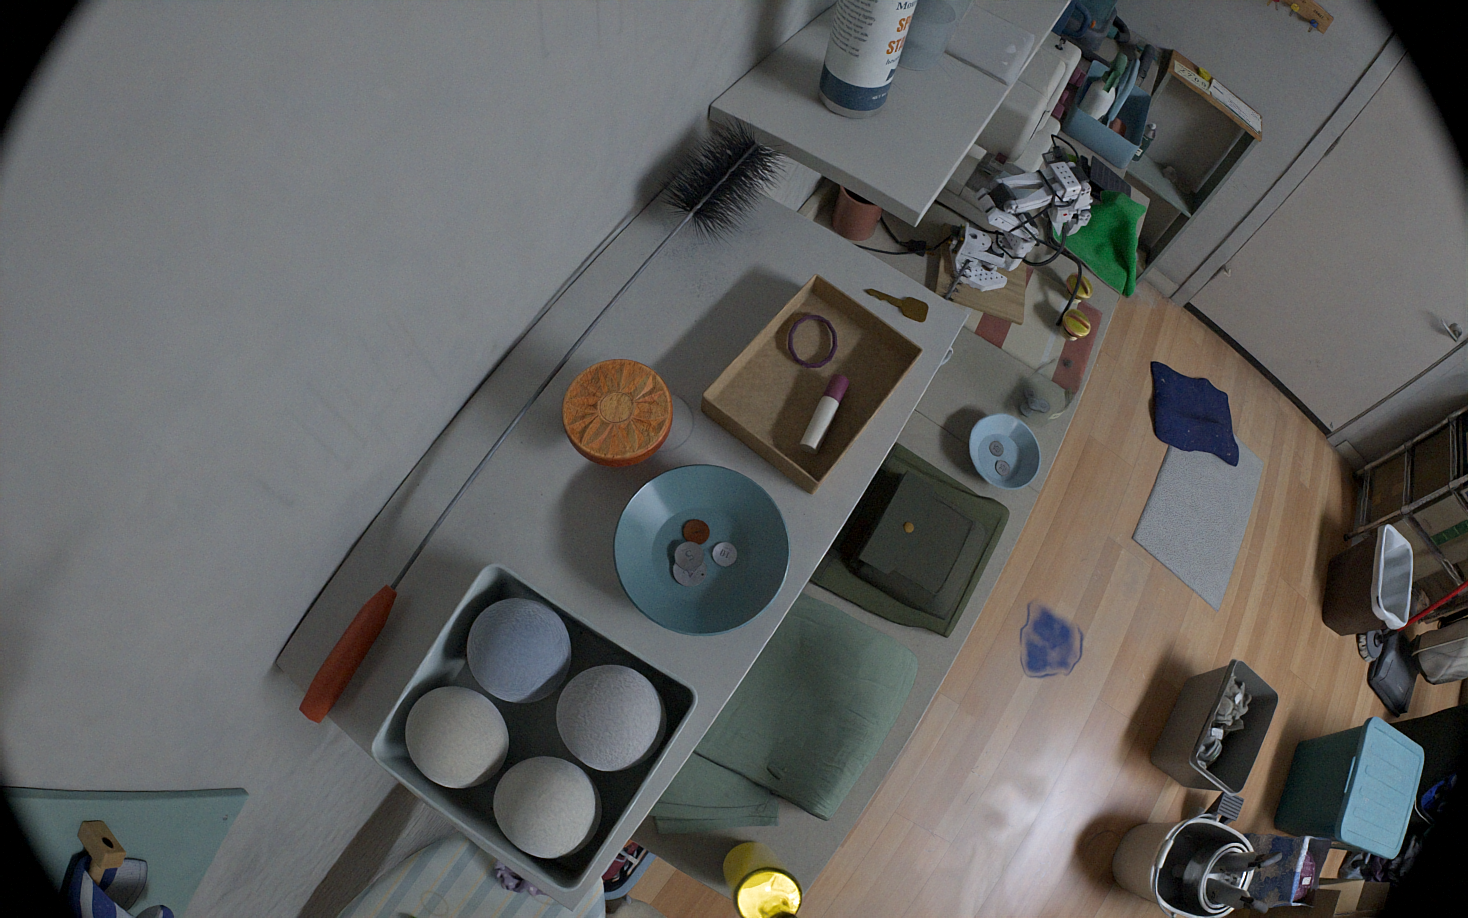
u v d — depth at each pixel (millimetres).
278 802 582
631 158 562
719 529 535
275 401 350
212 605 373
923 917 1581
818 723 838
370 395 437
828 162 599
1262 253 1885
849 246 639
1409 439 1803
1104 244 1198
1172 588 1944
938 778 1723
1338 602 1852
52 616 232
